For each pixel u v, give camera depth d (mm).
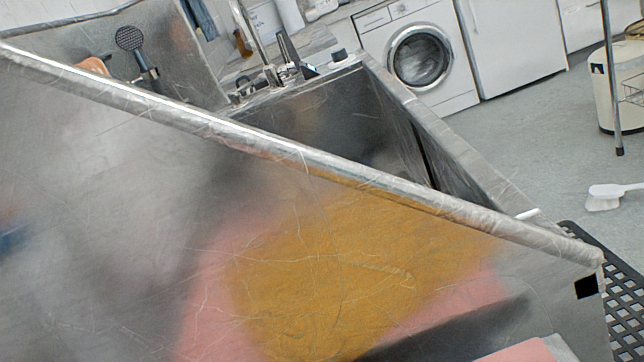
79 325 364
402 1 2945
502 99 3174
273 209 337
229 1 1195
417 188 341
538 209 468
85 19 1218
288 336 381
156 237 339
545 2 2939
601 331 401
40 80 291
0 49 284
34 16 1031
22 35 923
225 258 350
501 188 523
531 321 392
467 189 685
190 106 312
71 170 316
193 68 1495
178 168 320
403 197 337
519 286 377
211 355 383
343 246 352
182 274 352
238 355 385
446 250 360
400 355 396
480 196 558
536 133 2591
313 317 375
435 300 377
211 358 385
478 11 2934
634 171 1983
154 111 302
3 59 284
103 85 296
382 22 2961
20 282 346
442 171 837
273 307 369
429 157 922
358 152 1495
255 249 348
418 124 803
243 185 328
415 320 383
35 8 1048
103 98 297
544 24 2990
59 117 302
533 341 364
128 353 377
